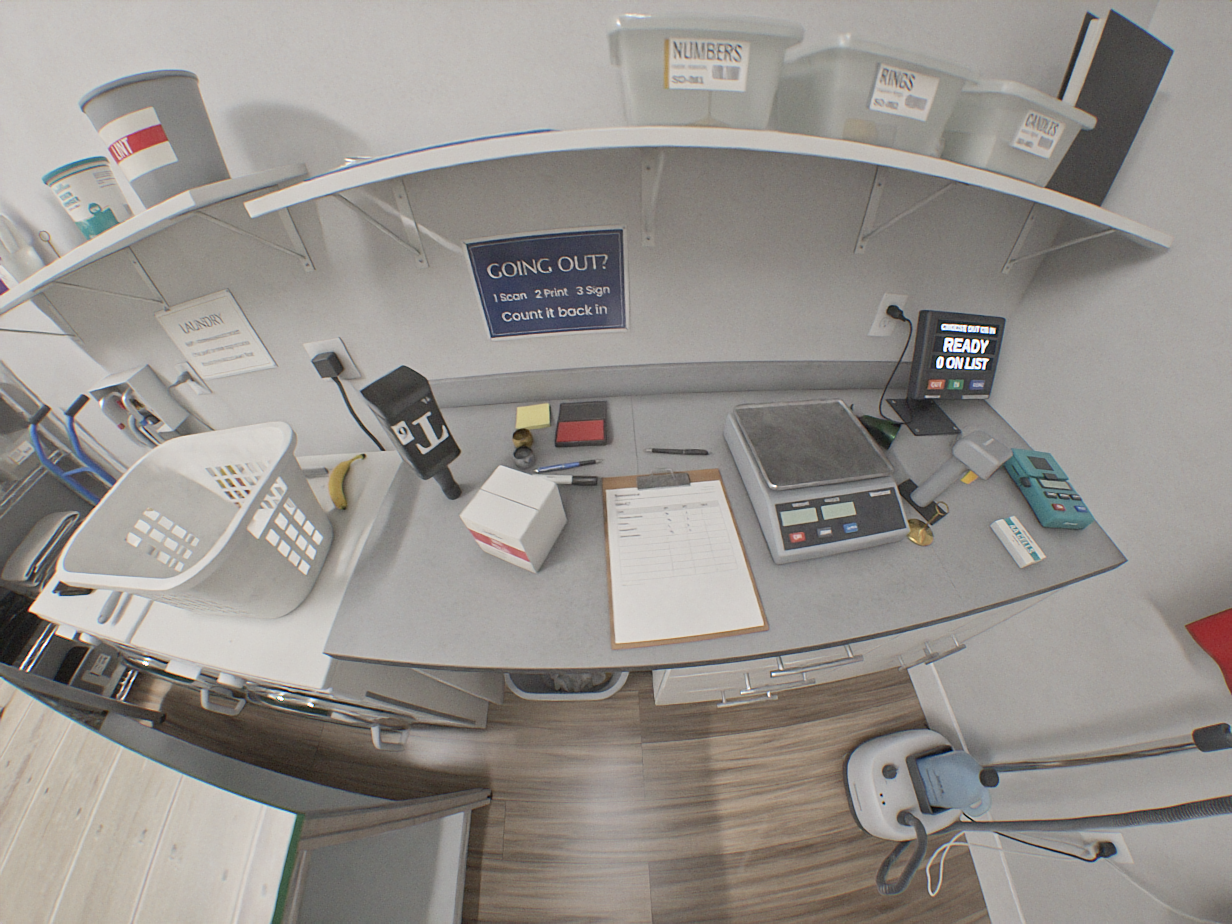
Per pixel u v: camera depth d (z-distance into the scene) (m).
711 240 0.636
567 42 0.400
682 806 0.902
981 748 0.753
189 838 0.257
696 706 1.122
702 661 0.459
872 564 0.539
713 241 0.637
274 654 0.495
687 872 0.767
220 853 0.255
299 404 0.855
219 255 0.548
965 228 0.584
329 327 0.707
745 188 0.566
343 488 0.774
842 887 0.685
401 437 0.496
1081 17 0.271
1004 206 0.539
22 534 0.751
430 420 0.526
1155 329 0.398
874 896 0.650
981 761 0.741
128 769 0.292
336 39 0.349
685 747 1.030
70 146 0.315
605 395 0.874
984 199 0.536
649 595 0.526
